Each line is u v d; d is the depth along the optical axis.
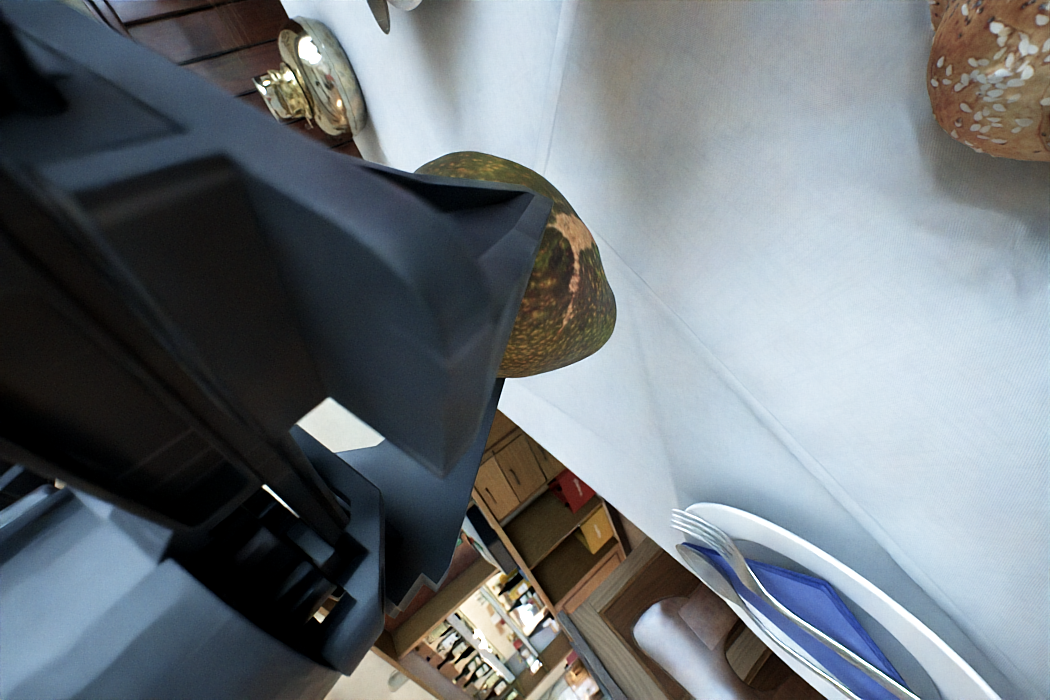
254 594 0.063
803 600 0.238
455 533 0.122
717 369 0.219
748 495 0.266
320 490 0.073
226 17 0.991
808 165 0.131
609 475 0.483
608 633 1.071
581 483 2.711
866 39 0.104
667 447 0.321
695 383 0.245
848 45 0.107
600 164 0.207
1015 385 0.119
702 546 0.329
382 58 0.350
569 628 1.097
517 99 0.232
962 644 0.190
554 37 0.186
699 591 0.631
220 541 0.063
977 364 0.124
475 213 0.081
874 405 0.158
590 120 0.196
